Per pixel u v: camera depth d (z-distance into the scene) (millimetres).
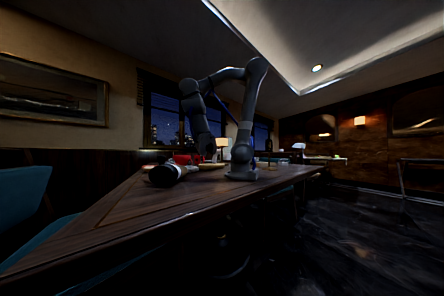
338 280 460
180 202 138
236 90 1699
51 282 61
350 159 1950
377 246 629
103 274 223
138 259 267
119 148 1046
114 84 1027
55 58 827
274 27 984
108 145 1000
